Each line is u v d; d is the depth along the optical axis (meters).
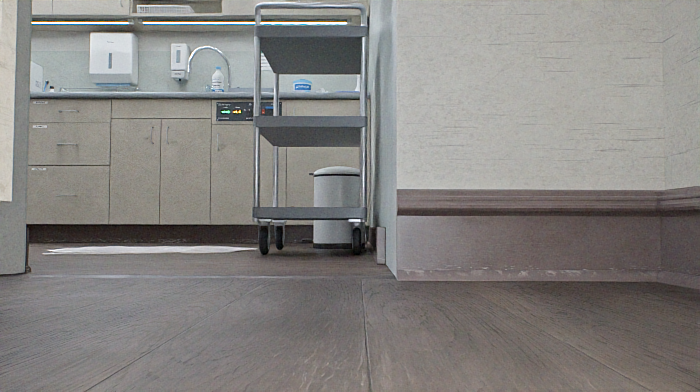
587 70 1.251
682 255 1.134
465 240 1.217
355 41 2.287
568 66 1.251
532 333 0.607
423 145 1.246
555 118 1.247
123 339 0.567
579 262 1.214
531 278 1.194
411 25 1.257
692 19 1.140
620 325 0.658
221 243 3.659
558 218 1.218
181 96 3.659
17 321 0.671
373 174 3.000
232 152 3.665
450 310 0.771
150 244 3.417
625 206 1.199
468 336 0.589
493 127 1.247
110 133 3.676
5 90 0.369
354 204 2.855
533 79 1.250
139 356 0.494
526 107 1.248
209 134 3.671
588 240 1.216
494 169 1.243
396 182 1.245
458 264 1.215
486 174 1.243
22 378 0.422
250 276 1.244
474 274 1.199
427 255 1.216
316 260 1.884
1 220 1.267
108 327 0.634
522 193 1.224
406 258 1.216
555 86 1.250
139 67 4.294
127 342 0.553
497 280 1.194
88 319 0.687
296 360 0.481
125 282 1.134
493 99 1.249
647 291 1.008
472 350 0.522
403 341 0.562
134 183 3.661
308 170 3.658
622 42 1.253
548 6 1.257
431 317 0.711
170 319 0.689
